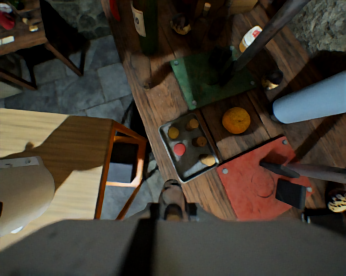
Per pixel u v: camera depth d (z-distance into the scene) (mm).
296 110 234
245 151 276
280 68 338
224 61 278
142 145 945
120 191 997
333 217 243
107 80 1200
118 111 1141
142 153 932
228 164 253
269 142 273
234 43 343
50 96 1117
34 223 240
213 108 292
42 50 1184
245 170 254
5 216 177
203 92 285
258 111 301
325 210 262
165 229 66
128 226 69
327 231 56
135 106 1166
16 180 204
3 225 179
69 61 1002
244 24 364
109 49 1280
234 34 351
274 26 192
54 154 273
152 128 269
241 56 272
